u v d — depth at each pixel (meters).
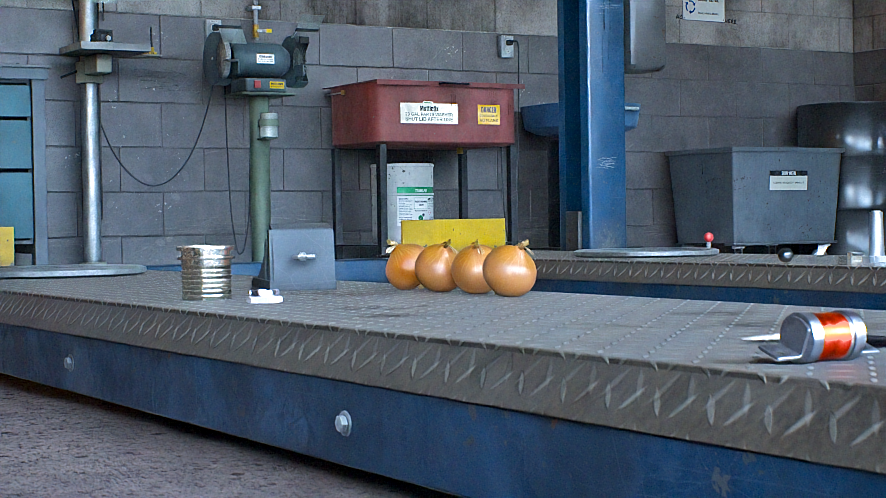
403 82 7.164
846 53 9.404
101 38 6.681
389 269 2.559
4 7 6.840
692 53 8.801
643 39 5.469
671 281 3.803
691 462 1.179
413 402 1.530
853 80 9.441
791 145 9.188
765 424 1.122
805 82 9.241
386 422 1.577
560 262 4.244
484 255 2.391
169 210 7.234
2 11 6.836
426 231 5.224
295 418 1.755
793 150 8.288
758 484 1.117
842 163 8.709
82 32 6.865
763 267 3.573
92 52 6.685
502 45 8.103
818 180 8.415
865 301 3.272
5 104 6.118
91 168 6.874
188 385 2.020
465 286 2.394
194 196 7.296
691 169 8.384
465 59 8.042
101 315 2.355
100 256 6.907
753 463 1.121
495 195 8.142
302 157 7.577
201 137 7.313
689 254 4.241
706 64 8.854
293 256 2.604
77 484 1.751
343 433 1.653
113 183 7.098
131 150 7.139
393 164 7.335
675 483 1.195
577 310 1.948
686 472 1.184
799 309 1.896
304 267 2.628
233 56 7.025
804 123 8.885
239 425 1.886
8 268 3.497
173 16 7.237
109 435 2.151
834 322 1.216
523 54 8.223
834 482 1.054
